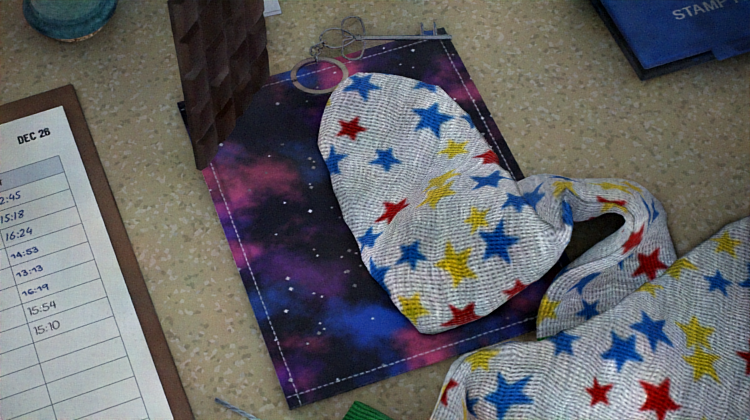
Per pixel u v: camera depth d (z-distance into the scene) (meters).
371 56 0.659
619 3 0.658
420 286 0.556
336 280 0.587
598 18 0.672
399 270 0.561
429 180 0.597
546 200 0.540
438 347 0.566
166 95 0.653
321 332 0.572
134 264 0.595
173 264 0.598
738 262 0.578
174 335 0.577
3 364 0.567
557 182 0.539
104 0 0.665
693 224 0.600
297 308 0.579
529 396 0.514
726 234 0.587
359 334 0.571
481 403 0.523
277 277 0.588
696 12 0.653
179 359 0.570
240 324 0.579
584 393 0.522
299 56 0.665
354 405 0.546
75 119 0.643
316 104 0.643
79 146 0.633
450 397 0.516
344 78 0.645
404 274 0.560
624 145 0.627
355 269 0.589
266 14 0.681
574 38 0.665
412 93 0.633
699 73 0.650
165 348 0.570
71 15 0.655
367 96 0.630
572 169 0.620
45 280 0.590
